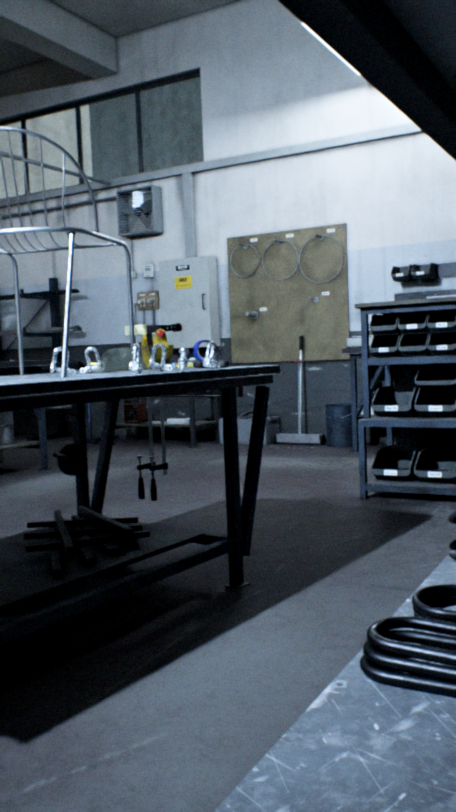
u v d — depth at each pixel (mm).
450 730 793
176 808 1427
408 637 984
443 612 1047
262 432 2883
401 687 897
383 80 903
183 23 7302
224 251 7274
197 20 7225
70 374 2426
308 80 6730
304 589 2698
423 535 3391
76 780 1536
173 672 2039
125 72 7671
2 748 1676
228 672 2025
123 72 7683
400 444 4691
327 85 6648
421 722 812
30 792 1500
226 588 2747
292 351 6985
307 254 6840
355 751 759
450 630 961
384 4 805
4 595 2131
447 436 4546
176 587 2783
